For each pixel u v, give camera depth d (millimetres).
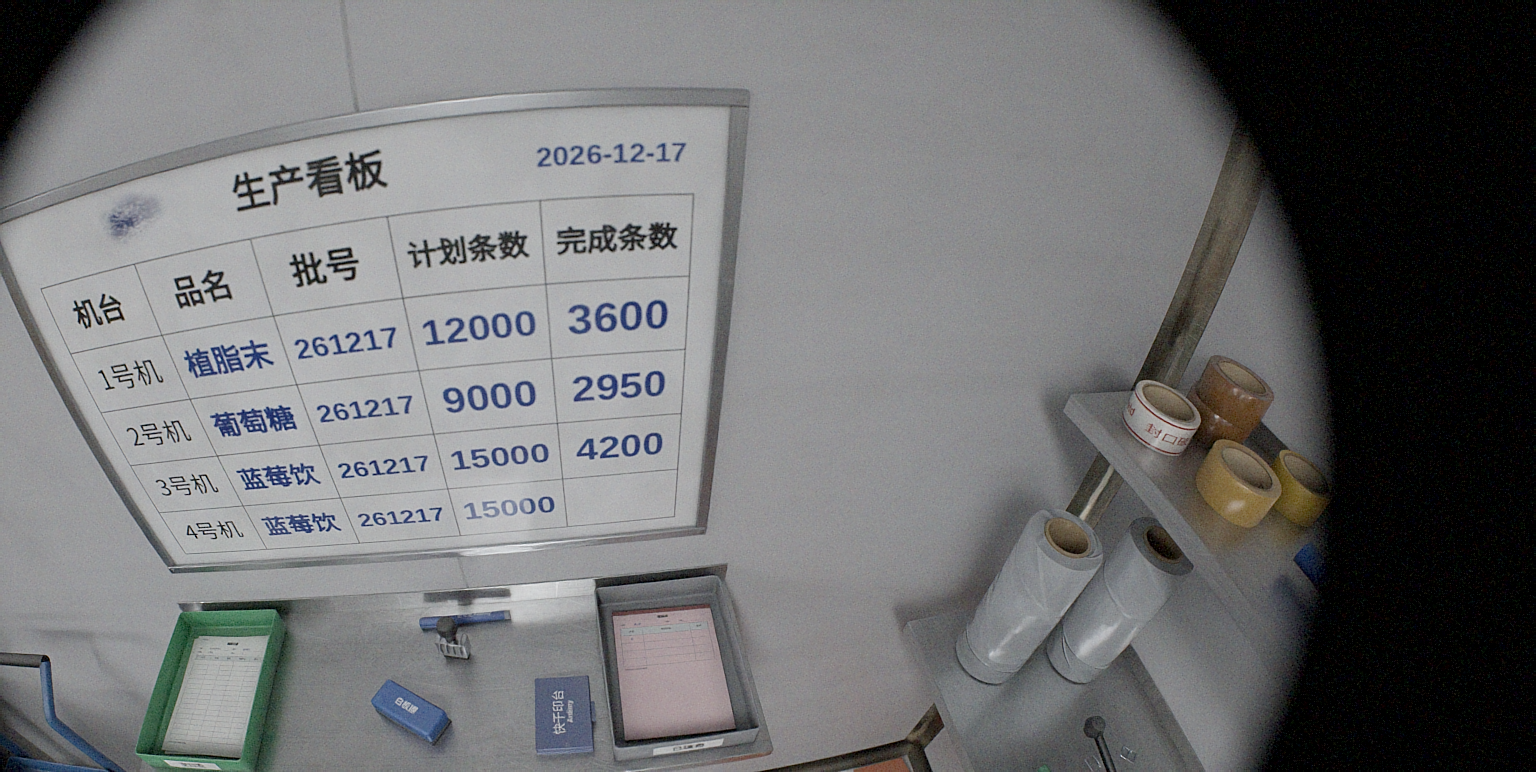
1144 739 783
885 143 557
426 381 673
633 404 733
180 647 832
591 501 828
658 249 608
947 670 928
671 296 646
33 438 625
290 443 699
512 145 519
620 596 939
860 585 1066
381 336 627
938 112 536
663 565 947
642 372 705
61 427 625
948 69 505
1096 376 809
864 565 1027
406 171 518
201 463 696
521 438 744
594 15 454
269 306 581
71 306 524
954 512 970
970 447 870
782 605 1068
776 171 571
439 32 445
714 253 618
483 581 919
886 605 1129
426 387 678
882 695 1422
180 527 761
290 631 892
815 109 530
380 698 778
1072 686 879
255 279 558
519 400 707
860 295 677
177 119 440
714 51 486
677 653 876
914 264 656
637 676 848
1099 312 728
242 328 590
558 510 831
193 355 598
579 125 515
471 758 756
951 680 913
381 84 466
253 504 753
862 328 707
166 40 389
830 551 984
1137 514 888
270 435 686
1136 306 727
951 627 992
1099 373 805
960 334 729
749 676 853
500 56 468
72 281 506
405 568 879
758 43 484
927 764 1631
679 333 677
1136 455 605
